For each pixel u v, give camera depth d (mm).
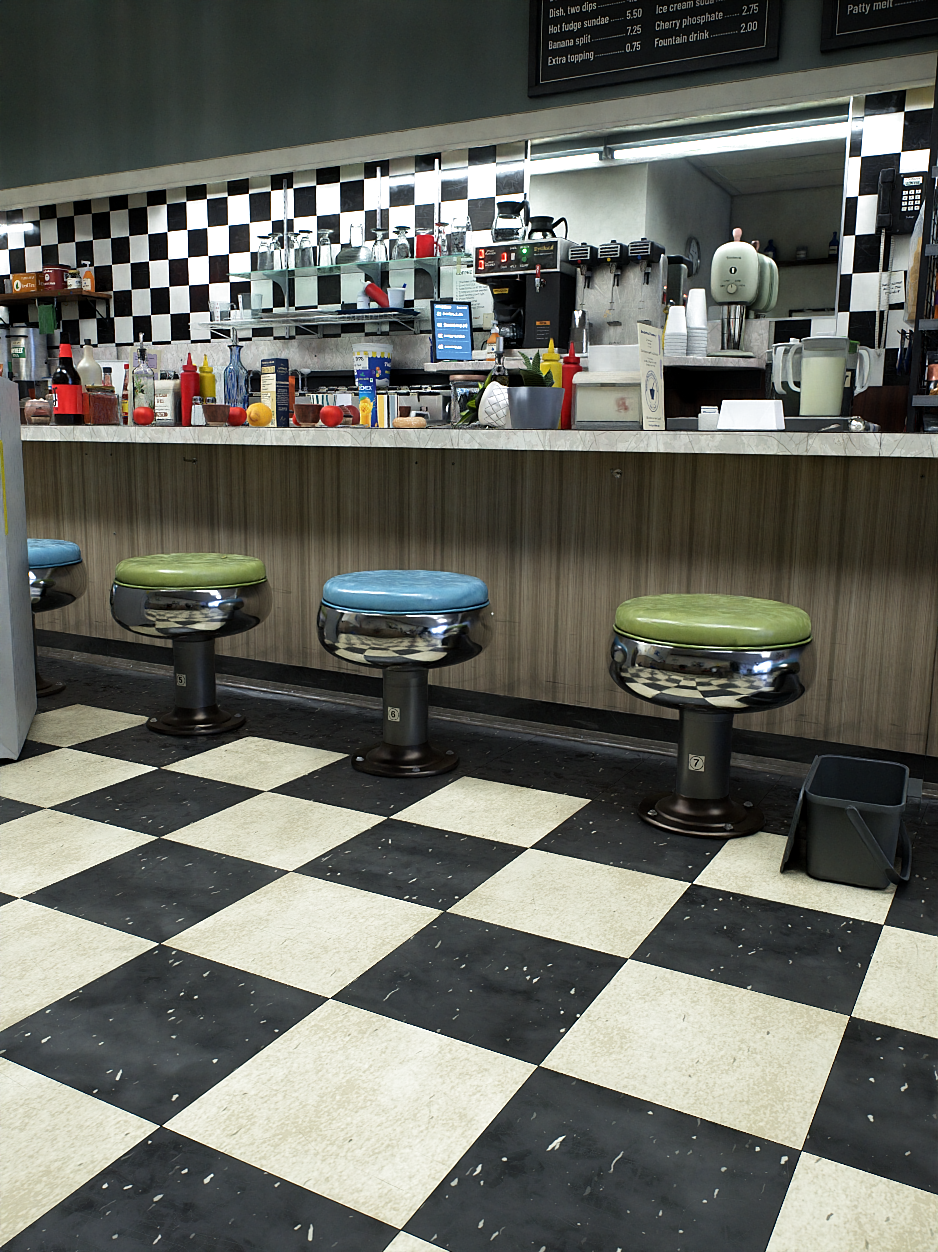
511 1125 1143
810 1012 1380
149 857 1856
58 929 1581
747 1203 1031
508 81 4342
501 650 2705
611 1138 1124
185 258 5642
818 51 3768
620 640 1981
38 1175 1056
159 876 1776
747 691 1855
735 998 1412
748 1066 1258
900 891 1760
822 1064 1264
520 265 4437
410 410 4685
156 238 5718
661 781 2314
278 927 1598
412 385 4875
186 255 5635
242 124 5009
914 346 3499
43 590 2859
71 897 1691
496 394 2663
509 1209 1018
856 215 4037
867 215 4017
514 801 2171
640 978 1461
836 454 2119
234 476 3046
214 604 2503
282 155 4926
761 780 2331
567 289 4449
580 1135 1129
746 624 1860
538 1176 1065
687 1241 981
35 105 5633
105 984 1424
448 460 2699
